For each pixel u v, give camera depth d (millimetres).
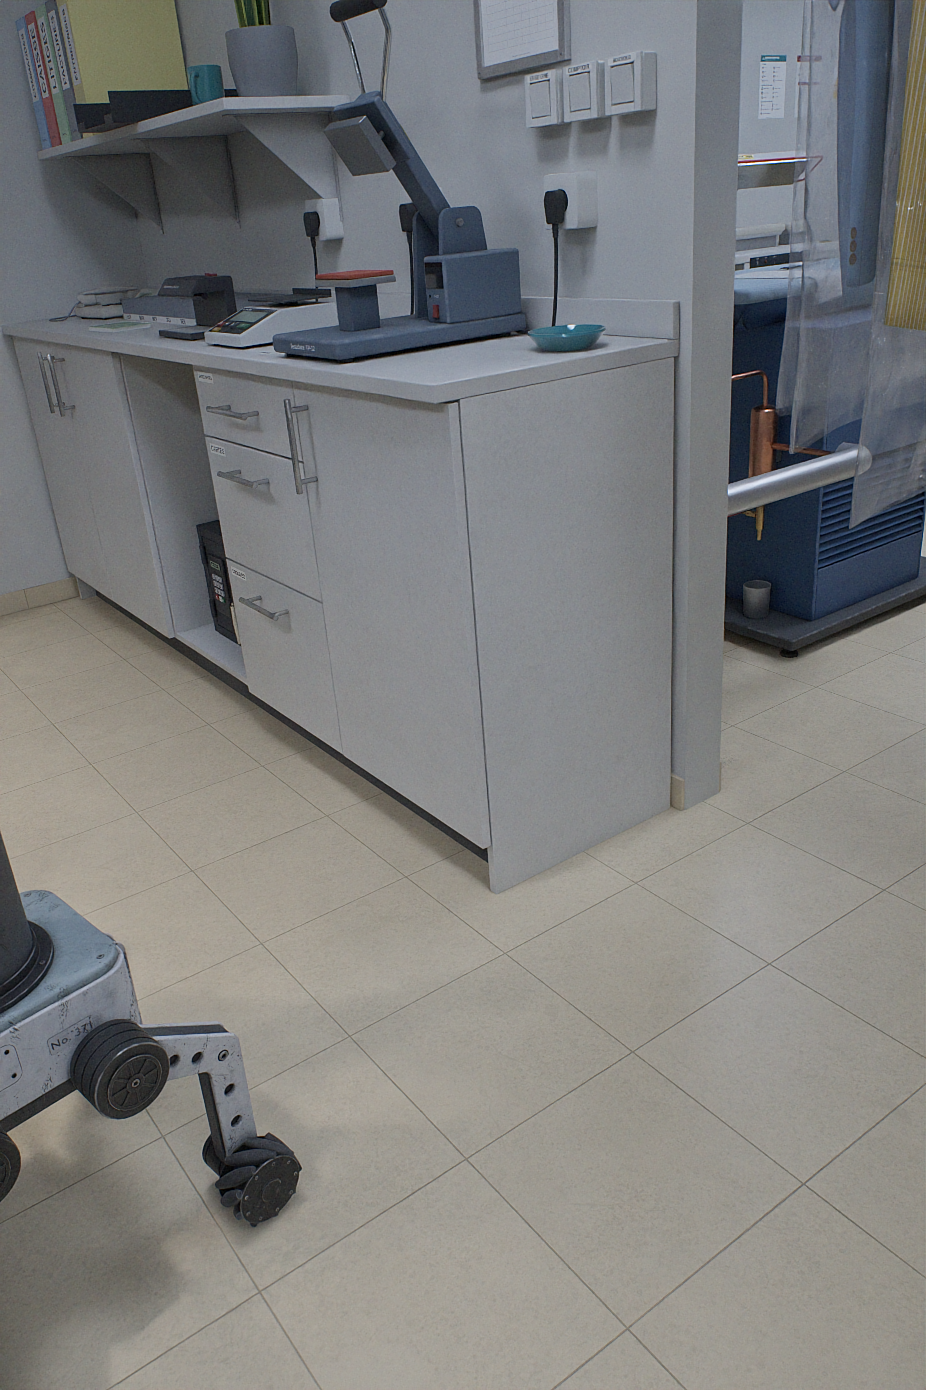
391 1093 1521
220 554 2756
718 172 1695
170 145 2750
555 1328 1187
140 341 2458
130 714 2780
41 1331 1231
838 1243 1255
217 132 2713
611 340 1832
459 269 1881
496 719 1806
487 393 1596
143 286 3542
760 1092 1471
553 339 1723
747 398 2790
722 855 1995
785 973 1687
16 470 3484
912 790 2152
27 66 3015
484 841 1880
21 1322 1243
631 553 1875
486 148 2030
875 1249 1245
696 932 1796
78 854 2172
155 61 2821
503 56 1909
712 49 1615
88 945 1220
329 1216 1342
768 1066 1513
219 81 2457
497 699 1793
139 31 2778
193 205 3102
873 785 2181
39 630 3428
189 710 2775
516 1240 1291
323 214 2473
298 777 2398
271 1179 1319
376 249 2424
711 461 1887
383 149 1795
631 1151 1398
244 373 2078
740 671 2735
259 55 2254
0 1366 1196
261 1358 1182
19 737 2703
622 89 1685
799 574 2827
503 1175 1379
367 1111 1494
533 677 1827
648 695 2016
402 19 2112
